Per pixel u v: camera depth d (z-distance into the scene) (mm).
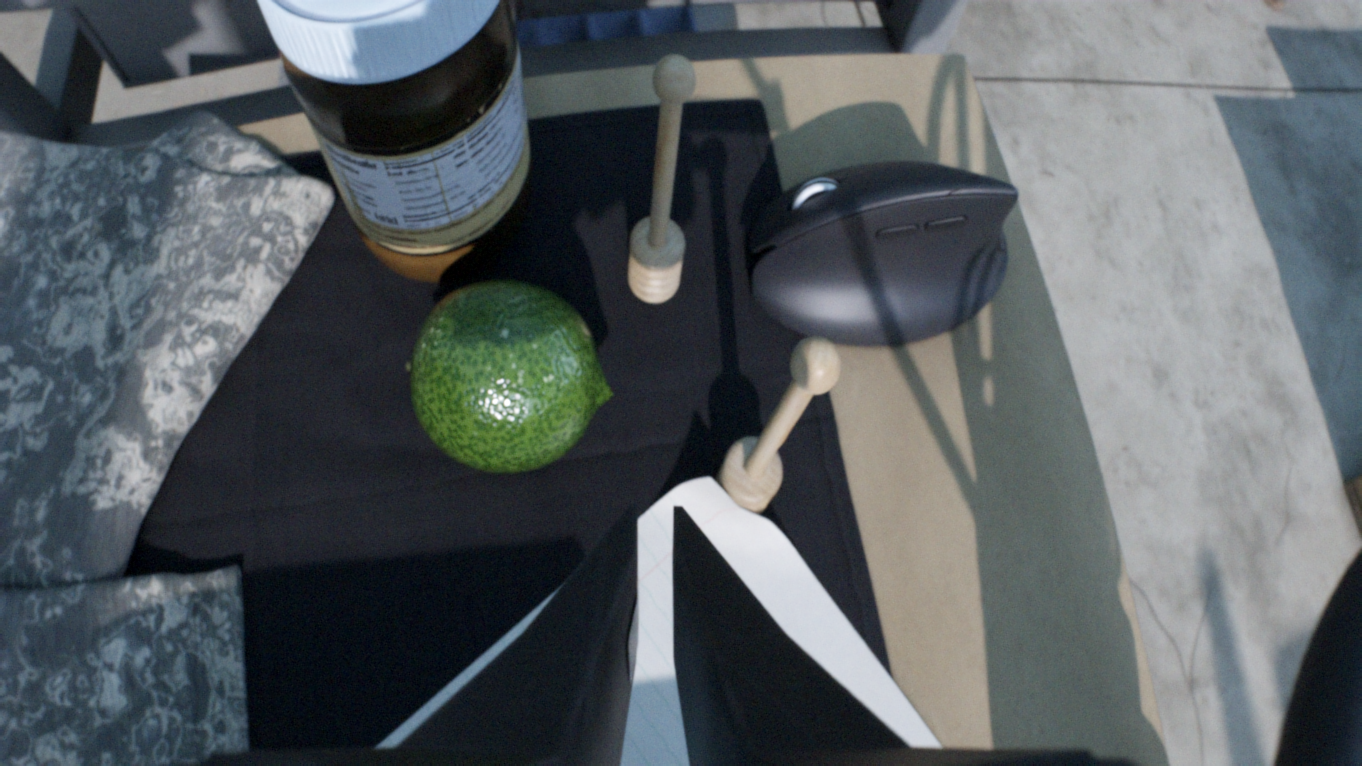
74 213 272
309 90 193
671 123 217
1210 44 1605
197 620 236
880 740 72
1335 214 1493
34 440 242
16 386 247
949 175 258
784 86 344
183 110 478
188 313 252
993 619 279
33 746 206
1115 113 1467
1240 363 1315
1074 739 268
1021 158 1383
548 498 271
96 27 423
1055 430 307
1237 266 1390
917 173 264
